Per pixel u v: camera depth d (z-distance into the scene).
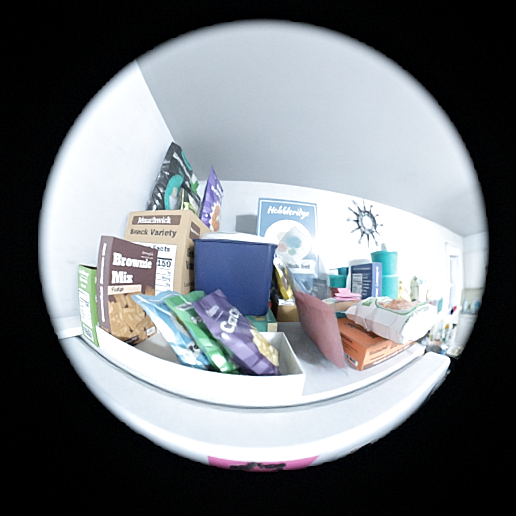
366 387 0.115
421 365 0.091
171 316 0.169
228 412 0.091
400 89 0.155
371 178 0.731
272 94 0.346
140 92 0.200
